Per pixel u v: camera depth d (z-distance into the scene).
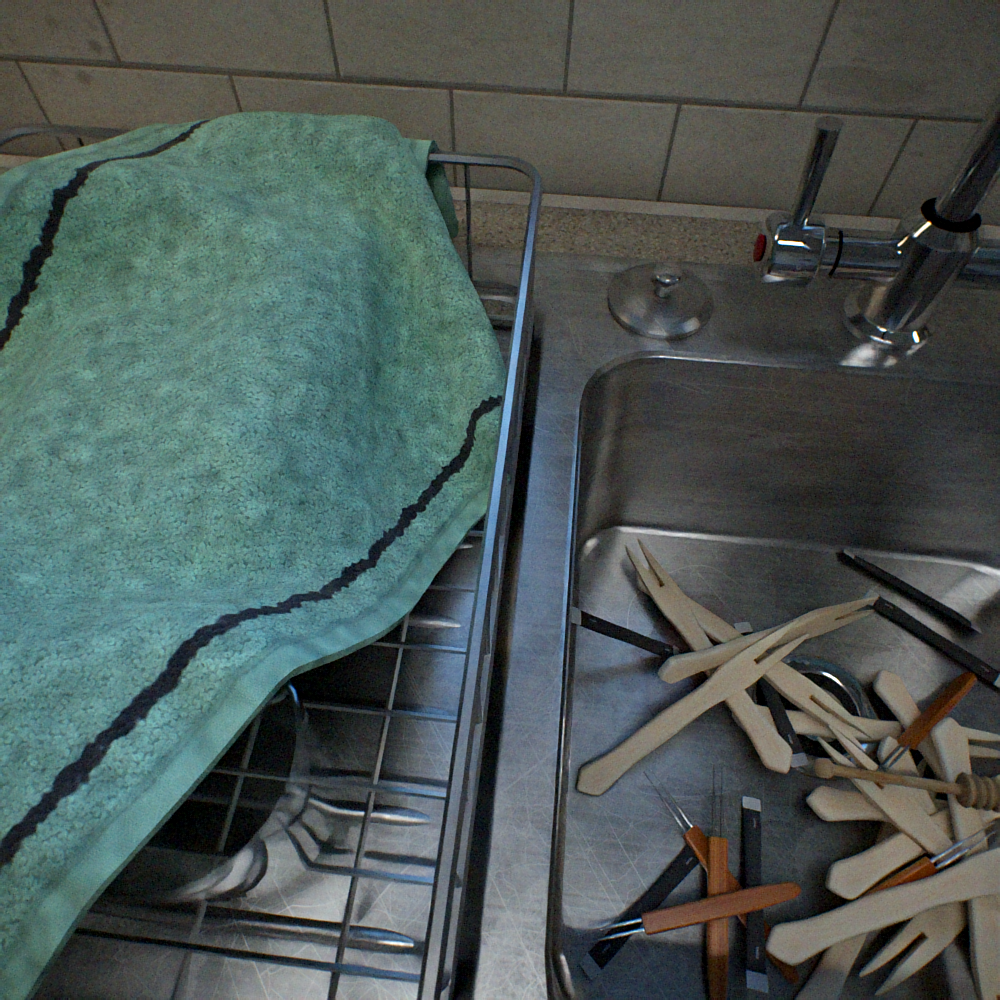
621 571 0.562
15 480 0.276
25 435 0.288
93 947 0.272
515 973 0.262
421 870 0.286
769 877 0.446
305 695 0.322
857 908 0.411
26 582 0.244
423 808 0.299
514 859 0.283
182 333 0.318
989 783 0.417
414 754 0.311
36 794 0.193
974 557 0.563
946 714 0.477
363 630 0.254
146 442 0.284
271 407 0.287
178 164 0.351
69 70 0.480
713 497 0.541
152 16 0.444
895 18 0.399
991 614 0.542
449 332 0.361
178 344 0.313
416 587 0.302
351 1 0.424
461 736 0.212
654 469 0.523
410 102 0.471
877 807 0.439
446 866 0.193
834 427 0.467
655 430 0.489
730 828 0.461
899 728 0.489
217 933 0.274
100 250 0.336
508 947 0.266
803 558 0.568
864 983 0.416
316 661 0.224
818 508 0.538
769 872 0.447
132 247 0.336
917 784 0.427
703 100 0.449
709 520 0.566
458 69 0.450
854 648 0.528
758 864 0.441
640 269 0.463
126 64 0.472
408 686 0.327
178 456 0.276
